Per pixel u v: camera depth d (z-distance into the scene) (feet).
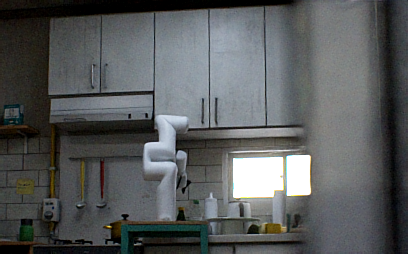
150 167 16.759
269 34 18.788
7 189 20.254
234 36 18.895
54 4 20.460
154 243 17.597
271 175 19.753
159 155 16.905
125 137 20.011
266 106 18.568
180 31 19.089
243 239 17.336
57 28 19.522
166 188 16.673
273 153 19.788
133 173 19.863
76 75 19.296
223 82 18.785
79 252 17.920
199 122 18.737
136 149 19.933
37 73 20.581
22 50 20.721
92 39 19.361
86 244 19.788
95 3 20.425
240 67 18.777
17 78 20.638
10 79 20.661
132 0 20.251
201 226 16.048
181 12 19.148
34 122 20.418
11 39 20.804
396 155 4.575
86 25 19.430
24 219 18.801
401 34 0.708
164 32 19.139
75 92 19.242
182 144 19.796
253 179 19.800
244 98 18.668
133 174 19.860
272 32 18.784
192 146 19.756
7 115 20.011
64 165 20.129
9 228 20.113
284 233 18.525
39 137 20.319
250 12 18.919
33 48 20.687
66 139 20.211
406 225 0.687
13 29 20.834
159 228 16.050
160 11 19.294
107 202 19.856
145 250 17.659
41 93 20.495
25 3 20.368
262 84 18.654
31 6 20.573
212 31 18.983
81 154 20.107
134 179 19.840
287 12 18.799
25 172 20.248
